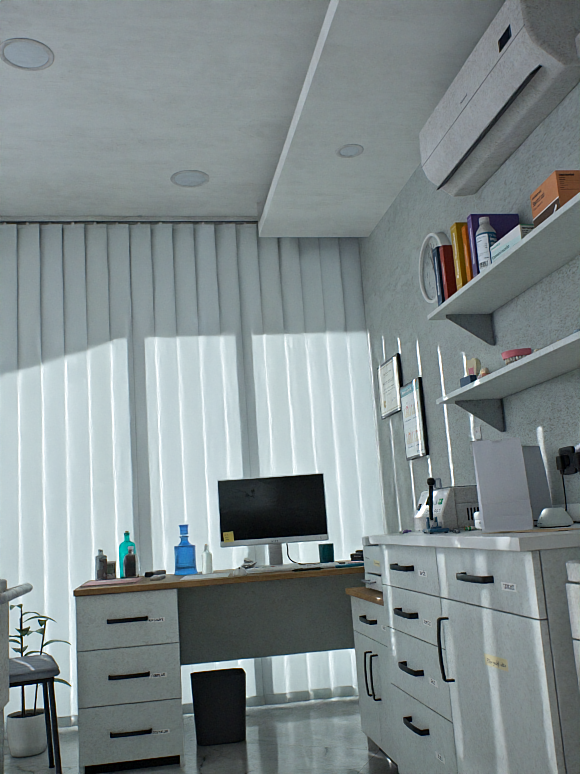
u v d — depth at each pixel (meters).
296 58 2.967
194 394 4.216
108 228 4.315
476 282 2.420
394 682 2.557
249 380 4.286
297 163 3.405
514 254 2.177
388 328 4.047
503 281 2.429
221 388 4.241
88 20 2.665
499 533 1.873
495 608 1.759
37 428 4.044
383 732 2.854
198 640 3.768
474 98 2.425
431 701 2.208
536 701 1.581
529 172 2.495
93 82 3.031
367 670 3.045
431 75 2.792
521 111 2.324
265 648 3.813
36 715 3.510
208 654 3.764
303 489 3.807
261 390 4.279
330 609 3.900
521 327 2.591
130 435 4.116
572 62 2.086
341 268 4.501
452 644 2.030
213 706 3.414
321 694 4.037
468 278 2.582
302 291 4.439
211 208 4.302
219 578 3.241
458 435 3.167
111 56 2.875
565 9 2.108
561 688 1.537
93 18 2.656
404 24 2.491
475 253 2.505
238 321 4.327
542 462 2.393
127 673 3.127
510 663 1.694
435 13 2.447
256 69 3.021
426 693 2.247
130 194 4.054
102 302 4.223
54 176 3.793
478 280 2.400
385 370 4.060
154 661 3.152
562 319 2.330
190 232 4.379
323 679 4.051
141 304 4.261
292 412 4.297
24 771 3.198
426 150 2.846
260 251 4.439
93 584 3.296
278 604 3.862
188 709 3.912
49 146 3.501
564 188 2.029
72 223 4.279
